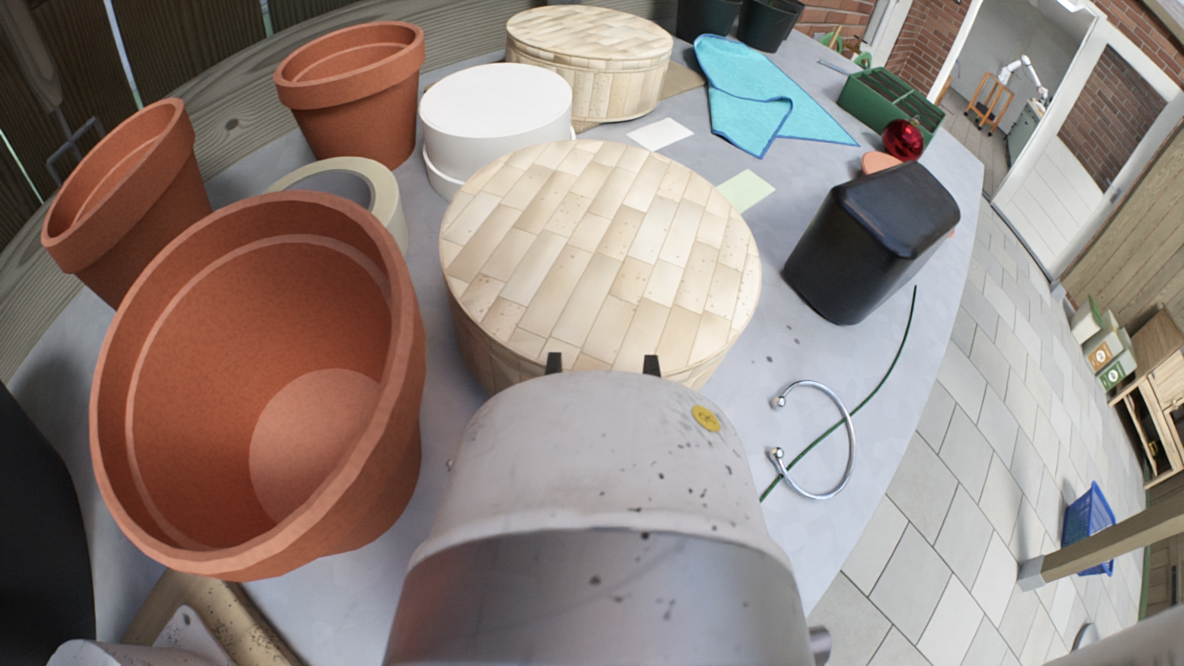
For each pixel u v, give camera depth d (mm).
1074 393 1462
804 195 345
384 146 282
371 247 142
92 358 193
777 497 209
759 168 356
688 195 224
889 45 1805
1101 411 1435
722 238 210
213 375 162
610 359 168
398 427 112
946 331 287
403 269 128
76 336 198
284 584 160
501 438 93
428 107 256
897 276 222
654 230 207
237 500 154
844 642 880
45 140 131
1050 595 858
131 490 90
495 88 269
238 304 163
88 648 51
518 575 52
